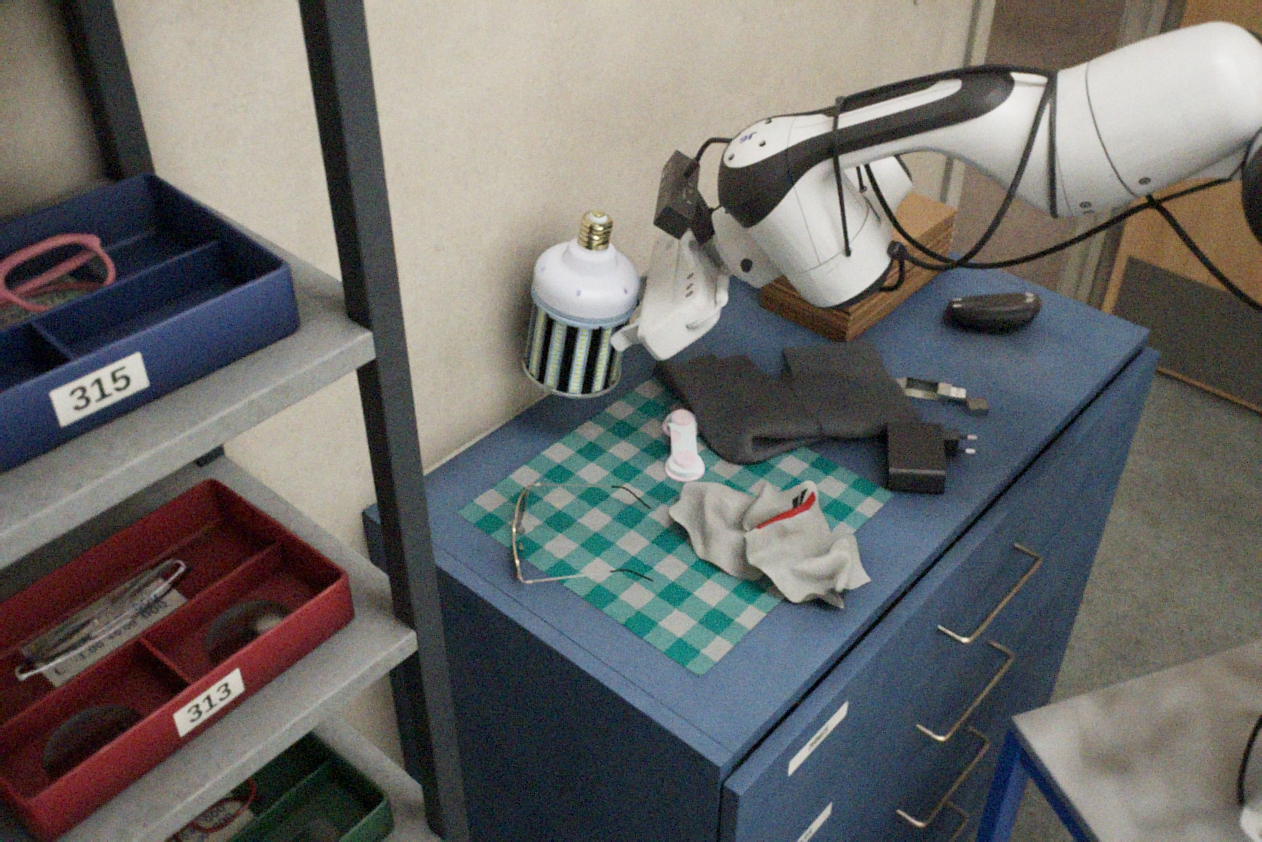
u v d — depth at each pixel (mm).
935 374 1467
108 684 868
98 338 743
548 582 1205
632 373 1465
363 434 1238
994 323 1505
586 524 1266
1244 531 2570
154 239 831
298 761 1136
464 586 1204
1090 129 932
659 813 1152
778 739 1091
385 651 903
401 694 1436
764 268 1202
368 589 950
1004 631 1523
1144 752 1241
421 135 1133
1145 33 2688
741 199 1058
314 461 1201
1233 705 1287
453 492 1304
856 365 1468
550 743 1236
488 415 1377
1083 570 1728
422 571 892
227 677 840
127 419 691
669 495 1299
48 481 651
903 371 1471
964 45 1885
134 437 679
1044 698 1899
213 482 978
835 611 1178
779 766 1093
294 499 1202
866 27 1647
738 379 1450
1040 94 957
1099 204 969
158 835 798
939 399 1427
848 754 1237
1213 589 2444
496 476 1324
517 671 1212
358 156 692
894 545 1247
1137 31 2697
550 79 1231
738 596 1191
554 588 1199
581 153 1313
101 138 887
